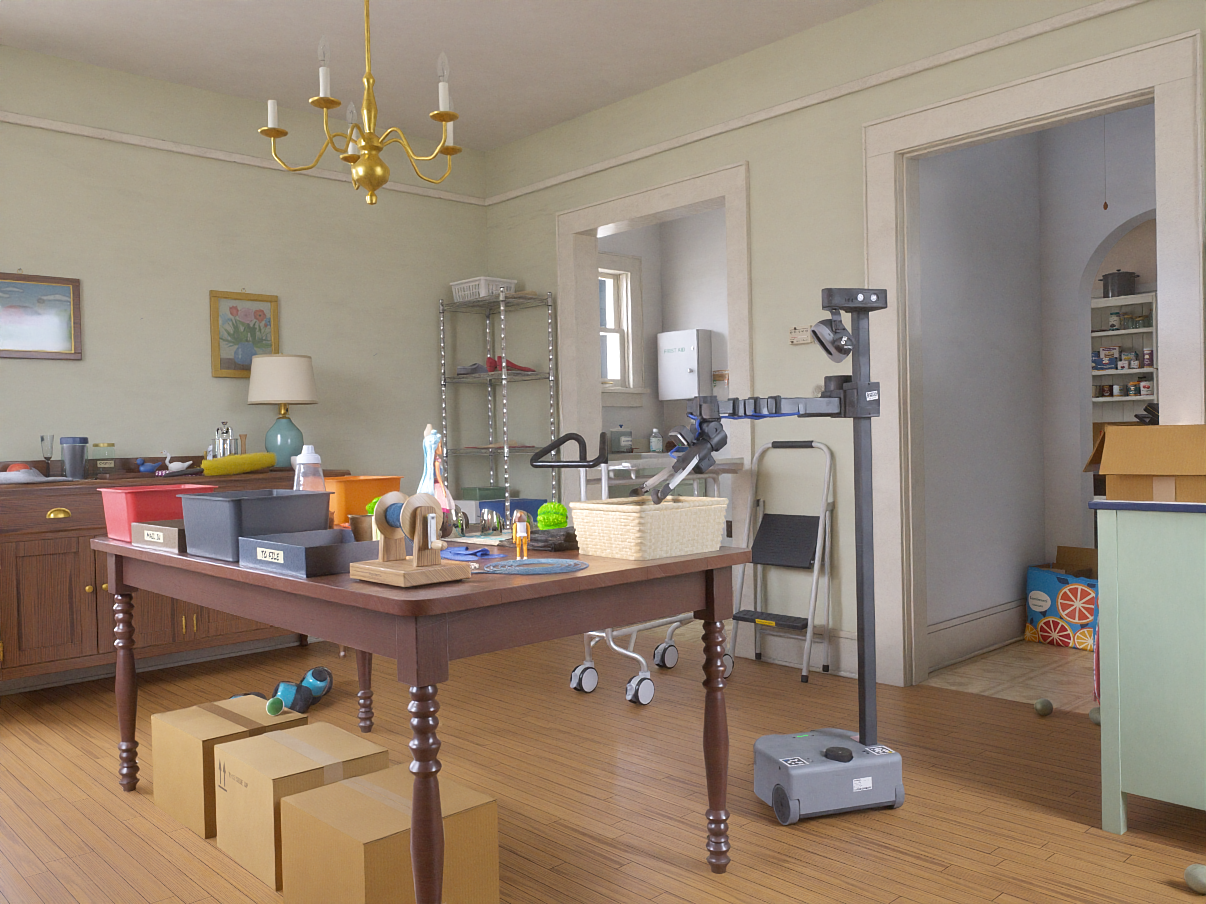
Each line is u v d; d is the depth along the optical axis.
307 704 3.763
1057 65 3.482
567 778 2.994
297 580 1.971
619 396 6.651
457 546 2.521
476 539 2.636
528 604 1.935
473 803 2.151
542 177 5.542
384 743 3.383
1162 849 2.398
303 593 1.954
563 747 3.294
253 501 2.292
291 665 4.609
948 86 3.779
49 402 4.315
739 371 4.531
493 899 2.168
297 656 4.801
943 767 3.014
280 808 2.289
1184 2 3.187
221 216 4.835
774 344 4.407
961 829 2.545
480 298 5.389
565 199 5.405
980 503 4.576
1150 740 2.433
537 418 5.631
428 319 5.645
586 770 3.062
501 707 3.804
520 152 5.679
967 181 4.506
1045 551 5.053
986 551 4.614
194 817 2.639
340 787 2.270
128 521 2.807
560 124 5.419
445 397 5.636
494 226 5.876
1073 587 4.569
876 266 4.003
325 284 5.210
